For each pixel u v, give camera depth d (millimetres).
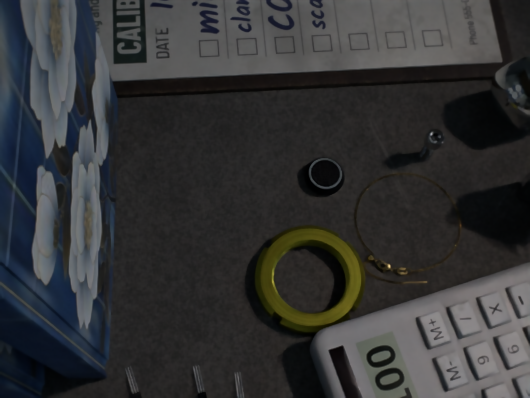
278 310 383
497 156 429
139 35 440
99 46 361
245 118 430
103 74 371
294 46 442
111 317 387
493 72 444
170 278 395
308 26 448
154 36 440
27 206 224
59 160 267
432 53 445
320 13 451
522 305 382
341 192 417
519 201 420
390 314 376
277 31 445
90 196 328
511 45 456
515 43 456
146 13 445
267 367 382
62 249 272
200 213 409
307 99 436
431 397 363
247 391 377
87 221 320
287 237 397
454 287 386
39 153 239
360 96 438
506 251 410
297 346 386
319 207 413
